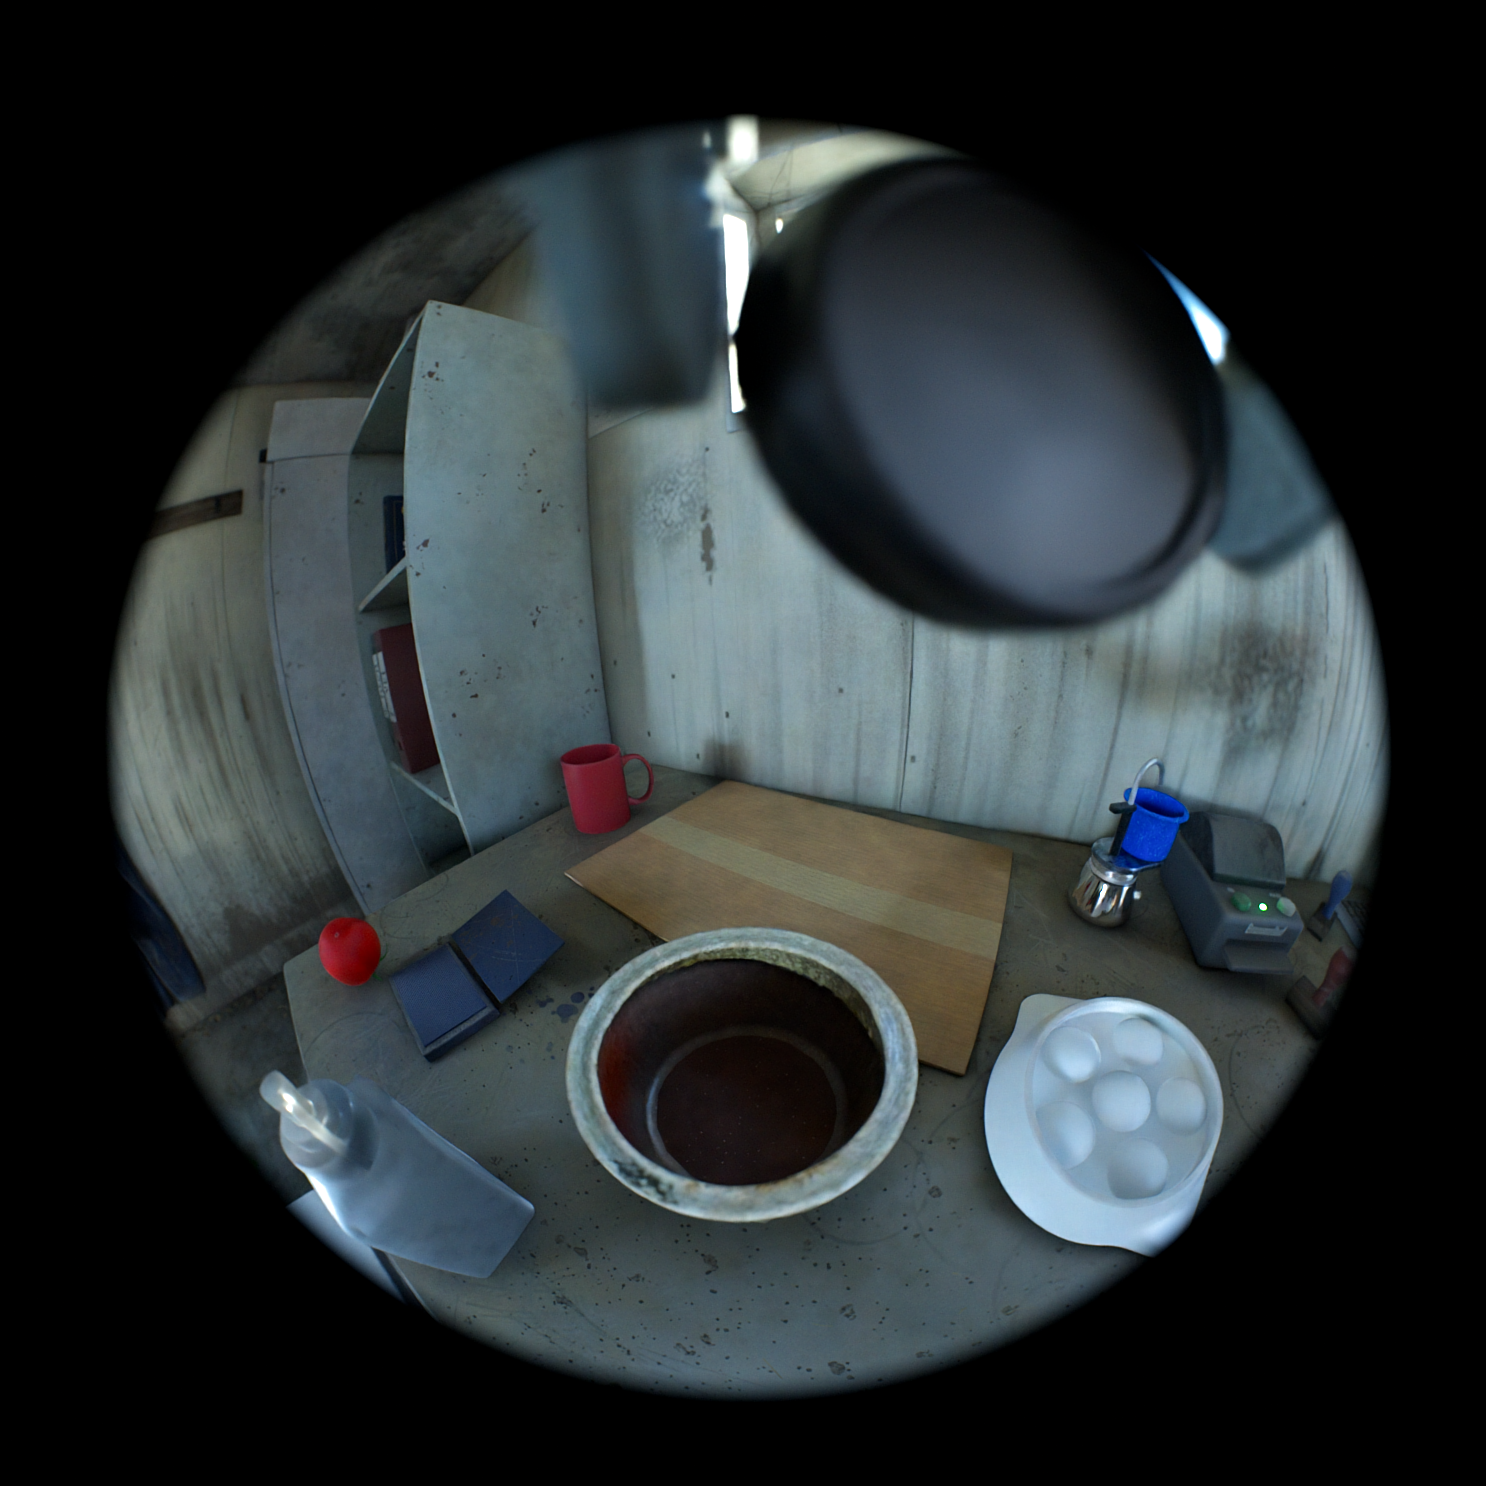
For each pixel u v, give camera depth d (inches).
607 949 12.72
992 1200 4.37
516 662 22.58
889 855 16.92
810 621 19.92
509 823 23.67
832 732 21.39
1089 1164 3.80
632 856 17.82
